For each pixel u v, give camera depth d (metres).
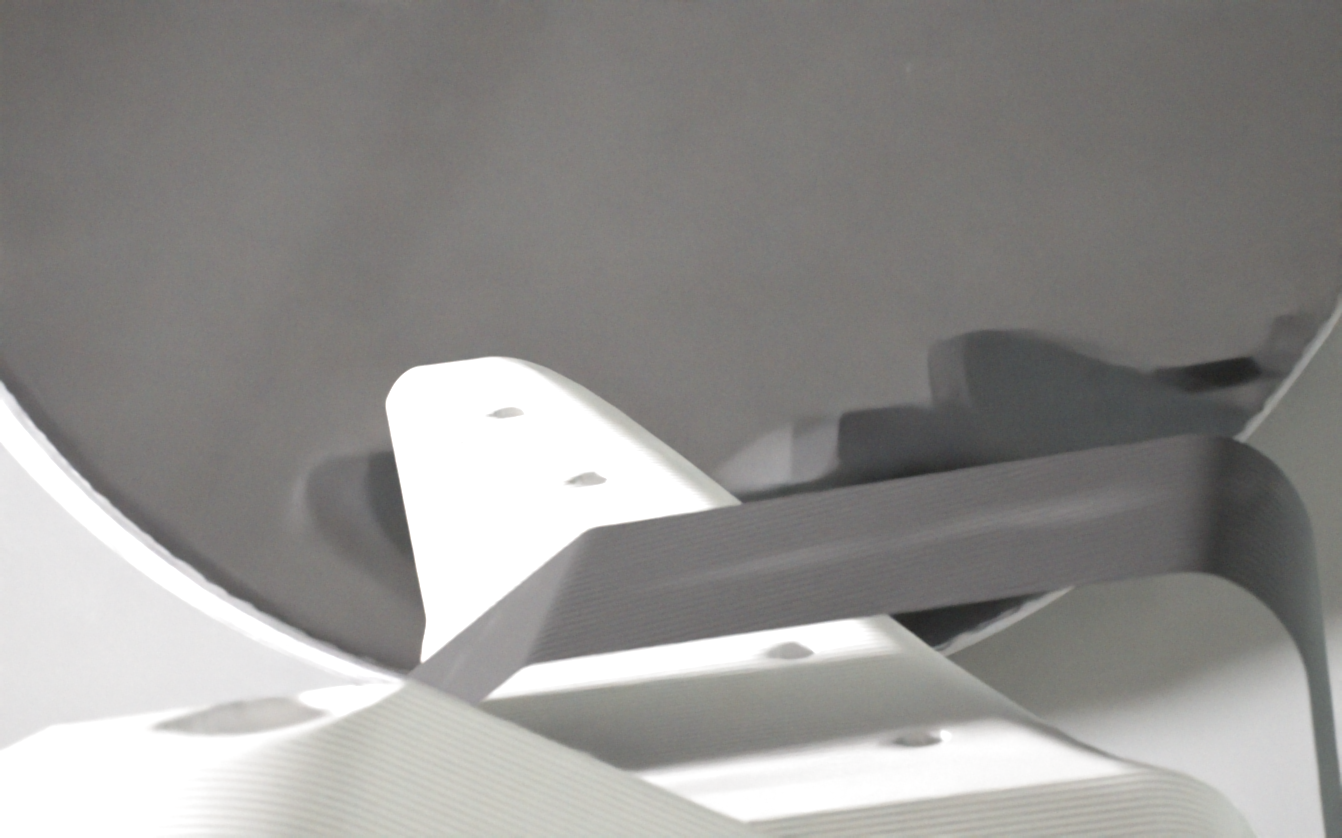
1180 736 0.239
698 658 0.106
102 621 0.256
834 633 0.106
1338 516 0.236
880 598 0.092
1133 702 0.240
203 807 0.071
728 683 0.103
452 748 0.076
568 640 0.094
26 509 0.257
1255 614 0.238
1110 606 0.240
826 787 0.092
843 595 0.092
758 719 0.100
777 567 0.095
